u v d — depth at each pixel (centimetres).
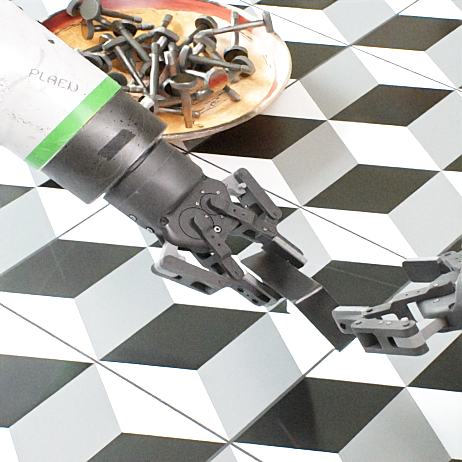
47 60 94.0
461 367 106.8
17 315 109.5
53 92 93.5
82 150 94.6
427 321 80.9
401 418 102.2
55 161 95.6
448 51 145.1
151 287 112.9
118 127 95.0
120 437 99.5
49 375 104.3
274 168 127.0
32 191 122.7
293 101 136.3
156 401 102.5
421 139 131.8
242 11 140.6
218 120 127.7
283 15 149.9
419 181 126.3
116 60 135.9
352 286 114.0
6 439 99.0
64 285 112.7
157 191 96.8
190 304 111.4
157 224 98.2
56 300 111.2
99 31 138.6
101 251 116.4
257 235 103.7
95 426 100.3
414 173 127.3
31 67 93.3
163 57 136.2
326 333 91.5
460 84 140.0
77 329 108.5
